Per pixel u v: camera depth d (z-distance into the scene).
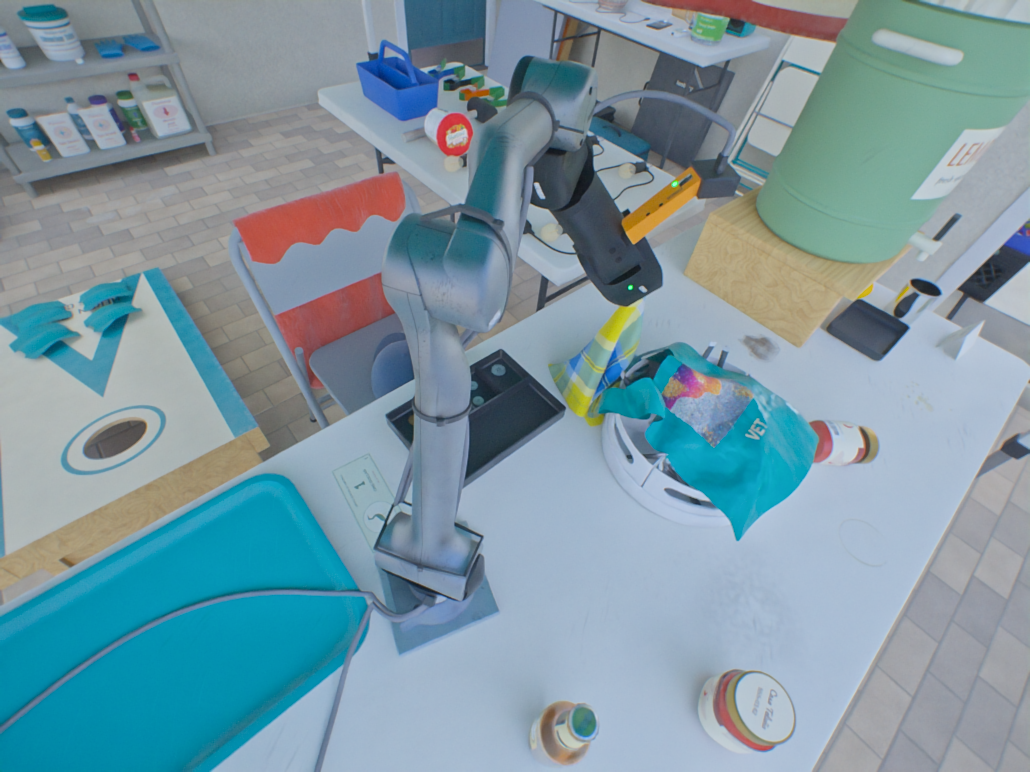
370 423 0.779
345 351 1.249
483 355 0.893
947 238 1.864
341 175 2.674
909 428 0.859
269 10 2.769
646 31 2.327
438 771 0.509
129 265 2.069
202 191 2.470
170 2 2.480
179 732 0.511
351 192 1.051
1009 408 0.909
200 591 0.599
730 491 0.626
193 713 0.522
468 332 0.404
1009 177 1.657
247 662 0.555
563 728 0.380
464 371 0.366
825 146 0.795
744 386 0.713
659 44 2.285
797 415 0.720
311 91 3.184
